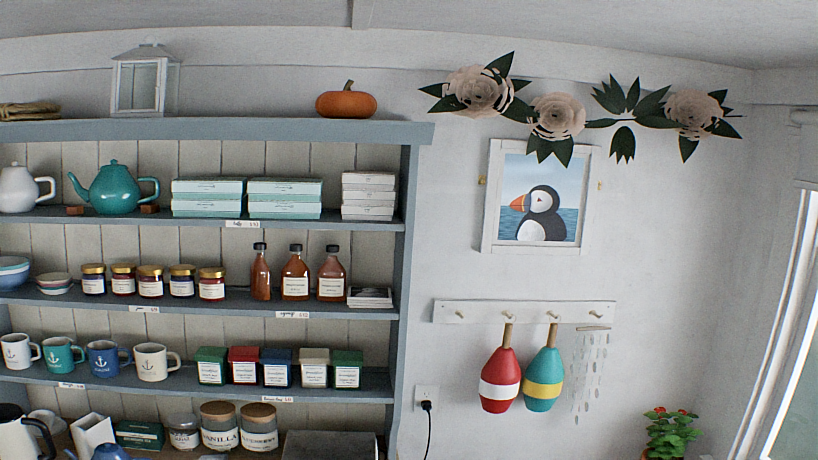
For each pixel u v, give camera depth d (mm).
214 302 1471
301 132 1312
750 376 1592
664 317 1803
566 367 1817
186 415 1630
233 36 1454
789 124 1378
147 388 1470
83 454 1448
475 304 1715
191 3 1122
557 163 1634
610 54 1544
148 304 1419
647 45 1421
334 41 1481
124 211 1398
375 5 1170
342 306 1499
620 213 1699
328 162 1567
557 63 1541
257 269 1489
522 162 1626
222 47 1459
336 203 1597
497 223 1665
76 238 1558
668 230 1726
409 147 1376
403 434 1833
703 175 1690
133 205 1414
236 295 1541
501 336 1768
